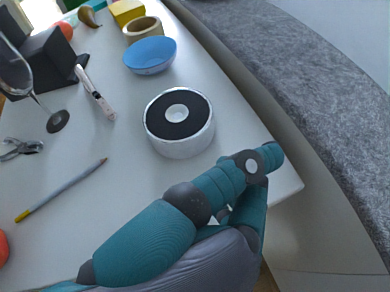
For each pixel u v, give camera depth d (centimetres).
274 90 26.7
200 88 36.0
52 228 26.6
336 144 20.9
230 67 40.3
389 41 77.0
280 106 27.0
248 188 10.8
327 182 24.1
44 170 32.0
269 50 30.3
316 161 25.2
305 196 31.0
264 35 32.6
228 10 38.7
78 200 28.4
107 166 30.6
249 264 7.1
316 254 32.7
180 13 55.6
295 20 34.6
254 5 39.1
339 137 21.3
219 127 31.4
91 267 6.4
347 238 22.7
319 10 112.4
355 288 22.5
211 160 28.8
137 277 5.9
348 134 21.3
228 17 37.1
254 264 7.2
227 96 34.3
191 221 7.5
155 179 28.5
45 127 37.3
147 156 30.5
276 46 30.6
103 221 26.4
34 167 32.7
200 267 6.4
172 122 27.7
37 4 386.6
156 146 28.5
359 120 21.9
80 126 35.7
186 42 44.1
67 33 51.2
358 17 88.1
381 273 17.1
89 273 6.2
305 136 23.9
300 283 44.9
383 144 19.8
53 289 5.4
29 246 25.5
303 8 124.7
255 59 29.4
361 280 21.0
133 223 7.3
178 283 5.9
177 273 6.2
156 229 6.9
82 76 34.4
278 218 46.6
